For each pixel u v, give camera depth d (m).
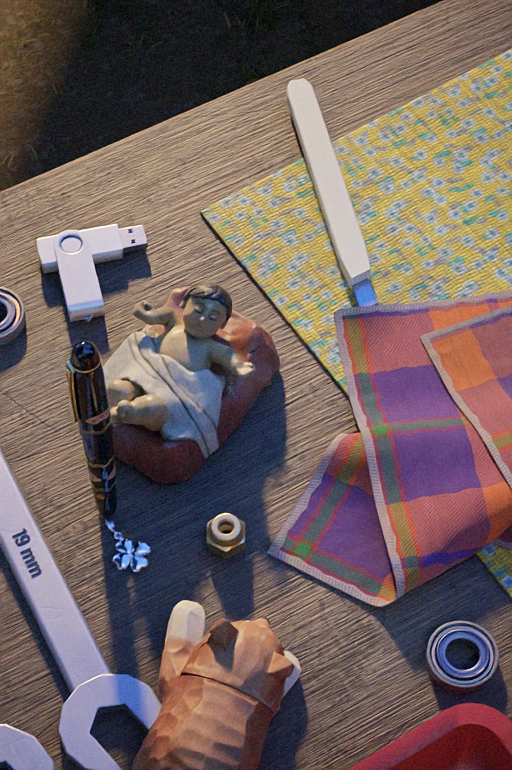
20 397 0.811
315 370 0.821
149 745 0.683
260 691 0.693
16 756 0.711
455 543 0.758
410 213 0.868
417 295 0.842
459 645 0.748
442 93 0.910
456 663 0.744
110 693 0.727
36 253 0.855
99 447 0.718
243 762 0.676
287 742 0.724
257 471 0.792
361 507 0.780
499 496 0.767
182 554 0.769
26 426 0.803
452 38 0.933
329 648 0.747
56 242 0.844
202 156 0.888
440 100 0.907
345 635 0.750
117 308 0.838
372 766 0.688
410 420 0.795
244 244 0.857
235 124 0.899
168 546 0.771
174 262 0.853
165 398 0.770
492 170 0.883
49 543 0.772
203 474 0.791
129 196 0.874
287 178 0.879
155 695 0.727
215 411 0.780
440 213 0.868
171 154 0.888
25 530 0.767
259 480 0.790
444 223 0.865
